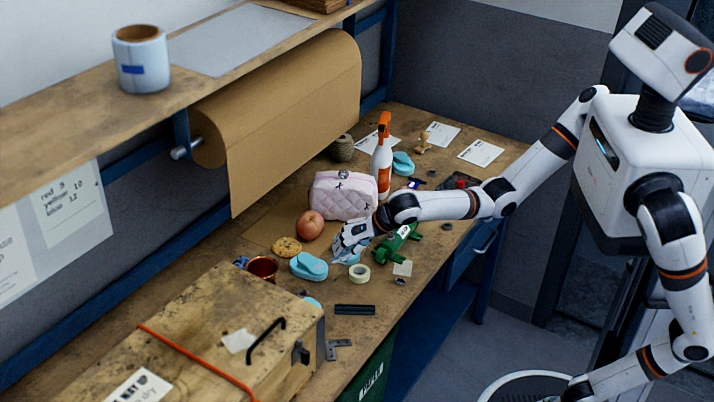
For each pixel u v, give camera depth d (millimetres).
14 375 1411
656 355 1490
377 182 1976
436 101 2533
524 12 2176
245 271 1481
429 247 1851
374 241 1864
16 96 1232
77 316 1511
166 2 1464
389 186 2026
